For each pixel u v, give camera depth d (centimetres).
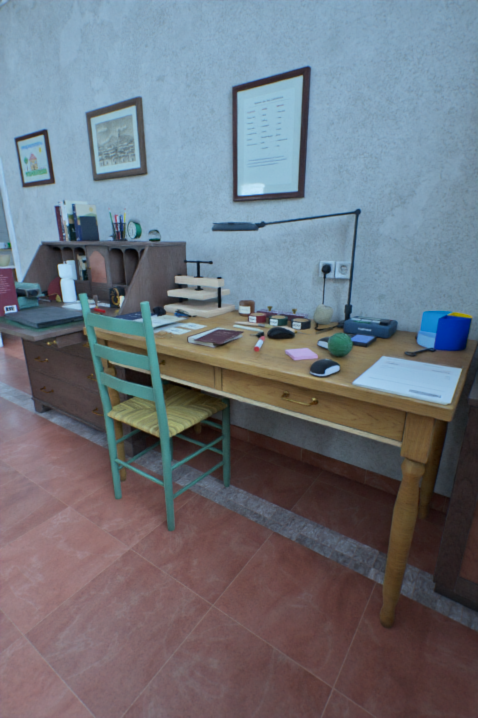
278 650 107.2
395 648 107.5
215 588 126.1
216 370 125.0
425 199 134.7
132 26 187.2
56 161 249.7
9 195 294.3
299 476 184.1
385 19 127.7
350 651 106.8
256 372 110.5
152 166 203.4
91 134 221.3
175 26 173.7
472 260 131.4
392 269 147.2
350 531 149.9
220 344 130.1
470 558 110.0
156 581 128.8
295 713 93.1
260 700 95.7
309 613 117.6
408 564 134.8
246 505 164.7
